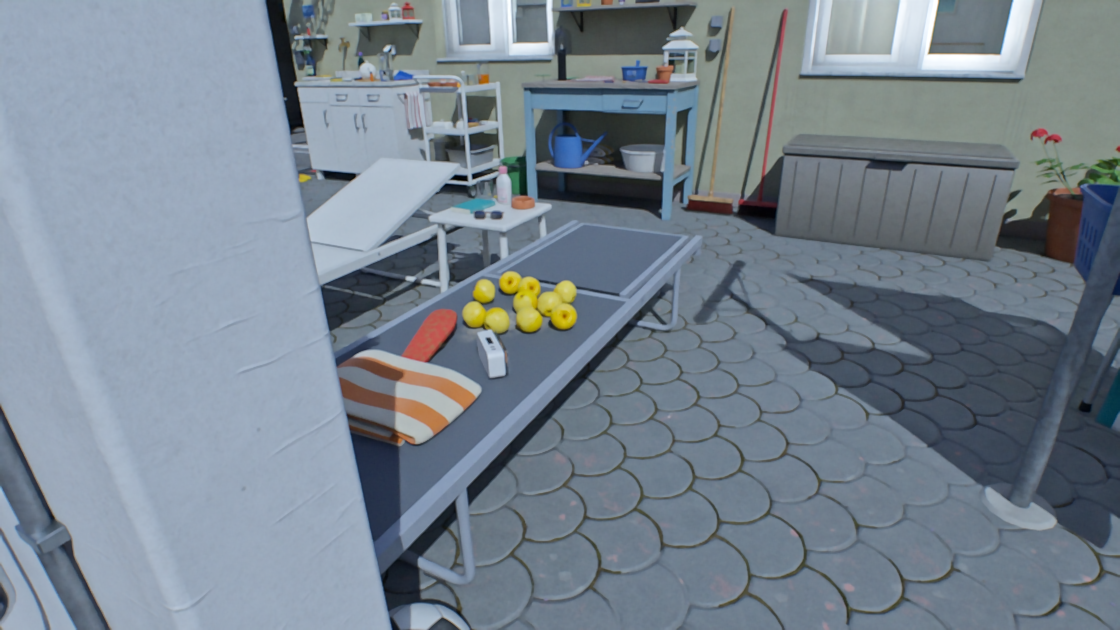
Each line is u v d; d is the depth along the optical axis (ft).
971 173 9.867
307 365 1.721
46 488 1.624
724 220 12.888
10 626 3.005
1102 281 3.950
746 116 13.055
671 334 7.887
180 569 1.465
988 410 6.104
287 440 1.701
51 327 1.166
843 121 12.204
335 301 9.157
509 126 15.925
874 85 11.708
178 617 1.503
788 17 11.965
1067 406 4.346
